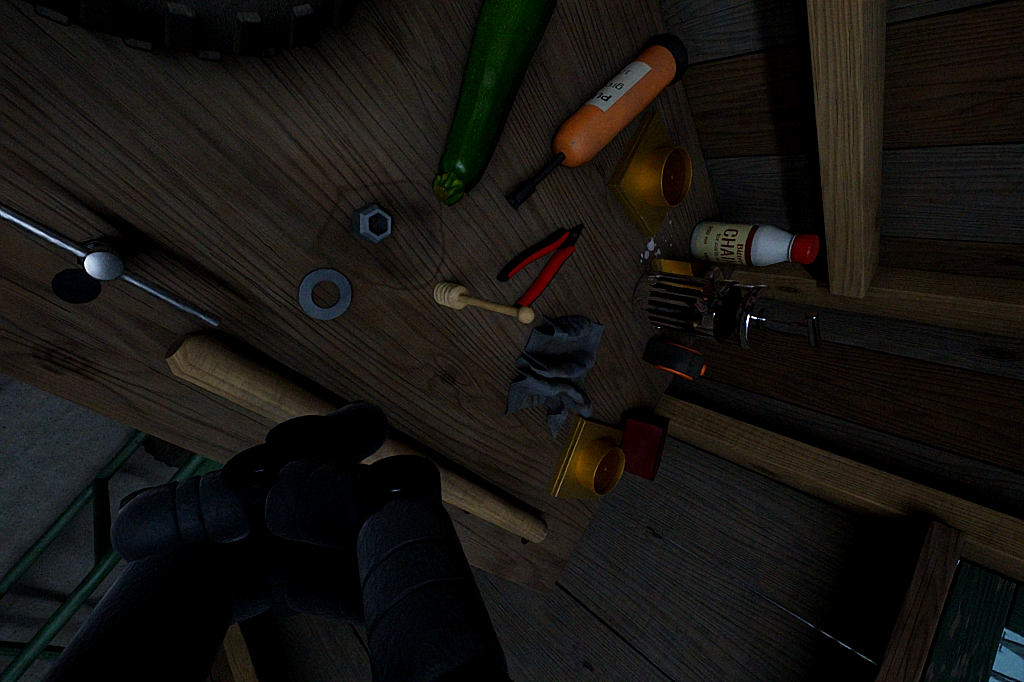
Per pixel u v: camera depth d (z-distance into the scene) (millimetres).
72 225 232
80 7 181
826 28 431
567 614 702
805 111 574
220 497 122
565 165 432
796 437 684
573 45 424
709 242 628
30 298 228
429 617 87
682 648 606
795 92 562
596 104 419
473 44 334
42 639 630
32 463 875
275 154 285
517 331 463
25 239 222
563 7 406
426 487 122
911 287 657
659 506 726
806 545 603
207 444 297
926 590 452
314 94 291
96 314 246
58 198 227
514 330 460
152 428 275
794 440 618
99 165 234
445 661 80
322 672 861
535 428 518
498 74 331
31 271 226
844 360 713
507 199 415
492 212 407
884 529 573
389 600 92
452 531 113
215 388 271
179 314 271
